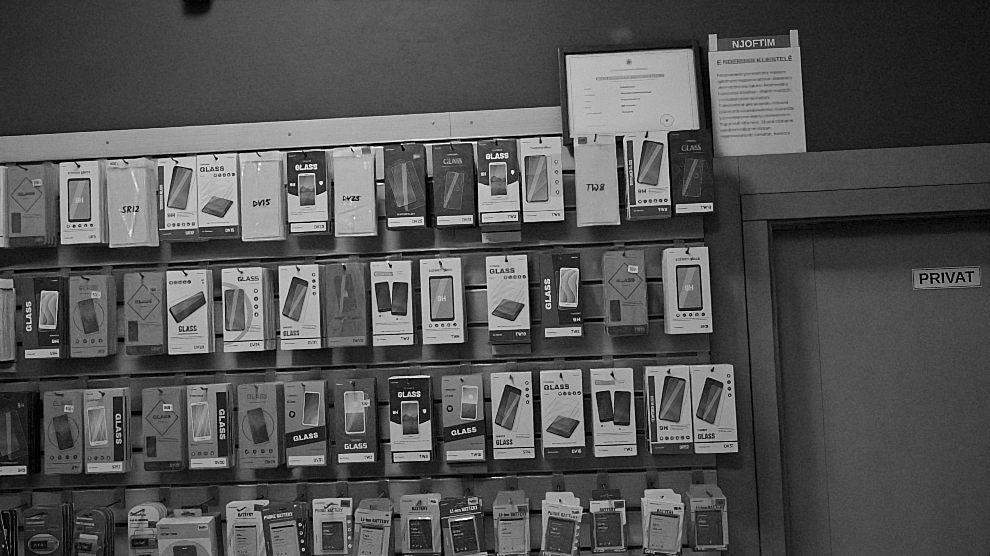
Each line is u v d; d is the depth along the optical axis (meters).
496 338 1.870
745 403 1.943
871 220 1.994
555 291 1.882
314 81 2.036
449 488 1.956
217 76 2.049
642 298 1.856
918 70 1.964
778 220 1.965
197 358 2.000
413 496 1.863
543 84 2.008
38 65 2.073
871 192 1.945
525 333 1.867
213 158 1.921
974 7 1.964
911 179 1.947
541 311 1.903
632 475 1.936
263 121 2.038
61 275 2.023
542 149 1.884
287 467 1.977
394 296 1.900
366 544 1.809
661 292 1.952
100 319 1.930
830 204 1.949
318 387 1.885
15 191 1.954
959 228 2.041
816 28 1.981
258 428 1.886
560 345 1.958
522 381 1.876
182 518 1.834
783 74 1.979
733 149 1.977
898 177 1.949
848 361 2.040
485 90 2.014
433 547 1.846
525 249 1.986
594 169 1.891
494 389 1.879
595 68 1.989
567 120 1.958
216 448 1.905
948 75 1.960
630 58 1.989
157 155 2.041
